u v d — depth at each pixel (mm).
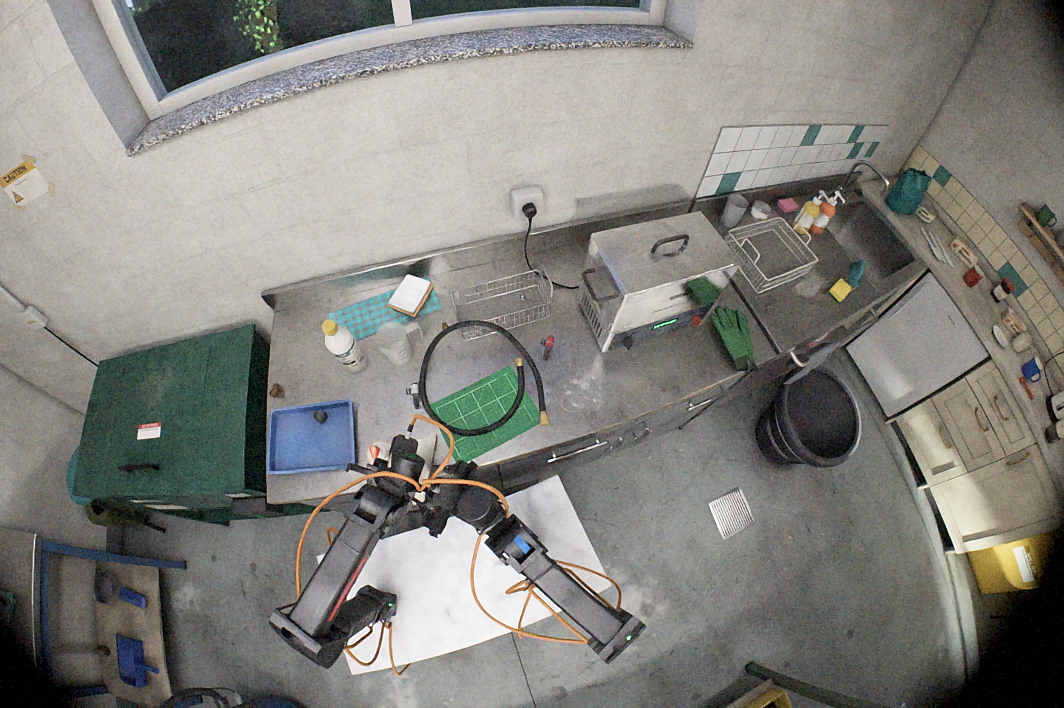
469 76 745
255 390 980
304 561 1302
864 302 1068
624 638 443
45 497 802
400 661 581
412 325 1067
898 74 983
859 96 1047
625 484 1548
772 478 1483
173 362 966
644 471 1580
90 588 805
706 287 869
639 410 898
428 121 802
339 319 1076
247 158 717
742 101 969
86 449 733
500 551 525
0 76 290
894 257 1325
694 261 837
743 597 1151
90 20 400
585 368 977
